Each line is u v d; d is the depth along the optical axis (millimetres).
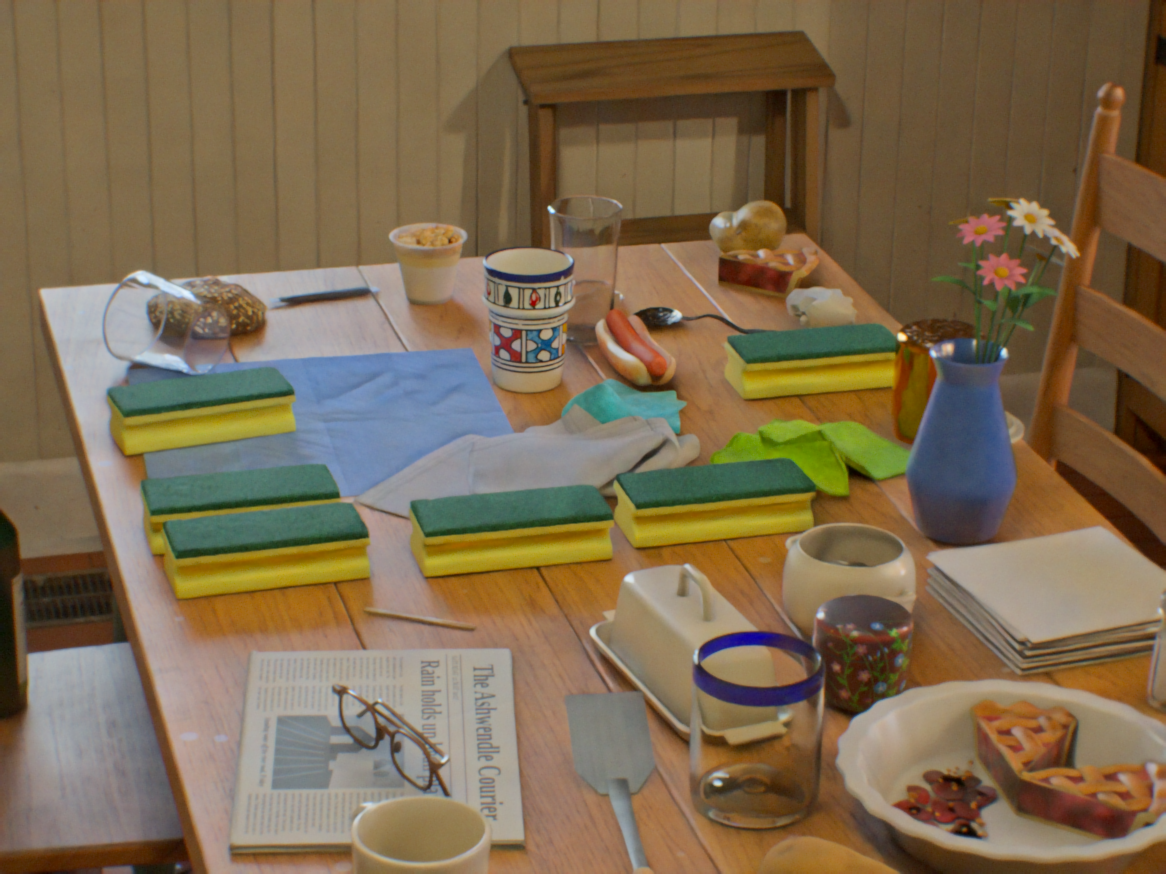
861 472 2470
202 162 3973
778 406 2623
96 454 2498
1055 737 1978
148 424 2498
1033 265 4371
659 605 2097
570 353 2739
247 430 2525
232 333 2762
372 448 2516
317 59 3961
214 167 3980
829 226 4257
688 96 4122
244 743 2015
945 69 4211
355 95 3996
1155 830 1849
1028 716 2010
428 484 2440
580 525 2295
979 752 2005
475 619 2214
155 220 3986
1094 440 2938
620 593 2144
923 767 1999
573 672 2136
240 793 1952
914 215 4286
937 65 4205
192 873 3321
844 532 2223
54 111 3892
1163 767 1934
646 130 4125
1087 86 4281
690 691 2042
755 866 1887
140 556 2309
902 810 1939
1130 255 4398
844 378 2652
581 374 2689
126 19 3871
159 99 3924
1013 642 2141
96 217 3962
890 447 2532
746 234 2942
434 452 2504
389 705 2071
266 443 2523
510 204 4113
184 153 3961
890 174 4251
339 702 2026
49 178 3925
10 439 4049
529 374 2632
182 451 2504
